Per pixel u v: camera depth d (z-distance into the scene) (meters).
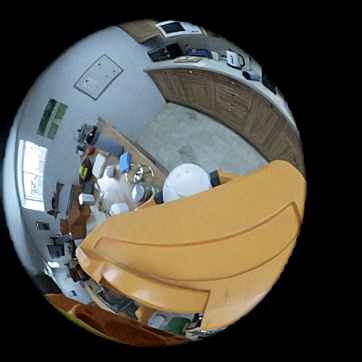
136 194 0.332
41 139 0.566
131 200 0.494
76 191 1.397
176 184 0.094
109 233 0.077
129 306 1.088
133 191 0.340
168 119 1.577
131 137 1.767
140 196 0.322
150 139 1.708
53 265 1.939
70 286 2.005
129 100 1.220
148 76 1.037
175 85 0.986
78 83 0.519
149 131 1.756
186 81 0.786
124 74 0.826
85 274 2.209
